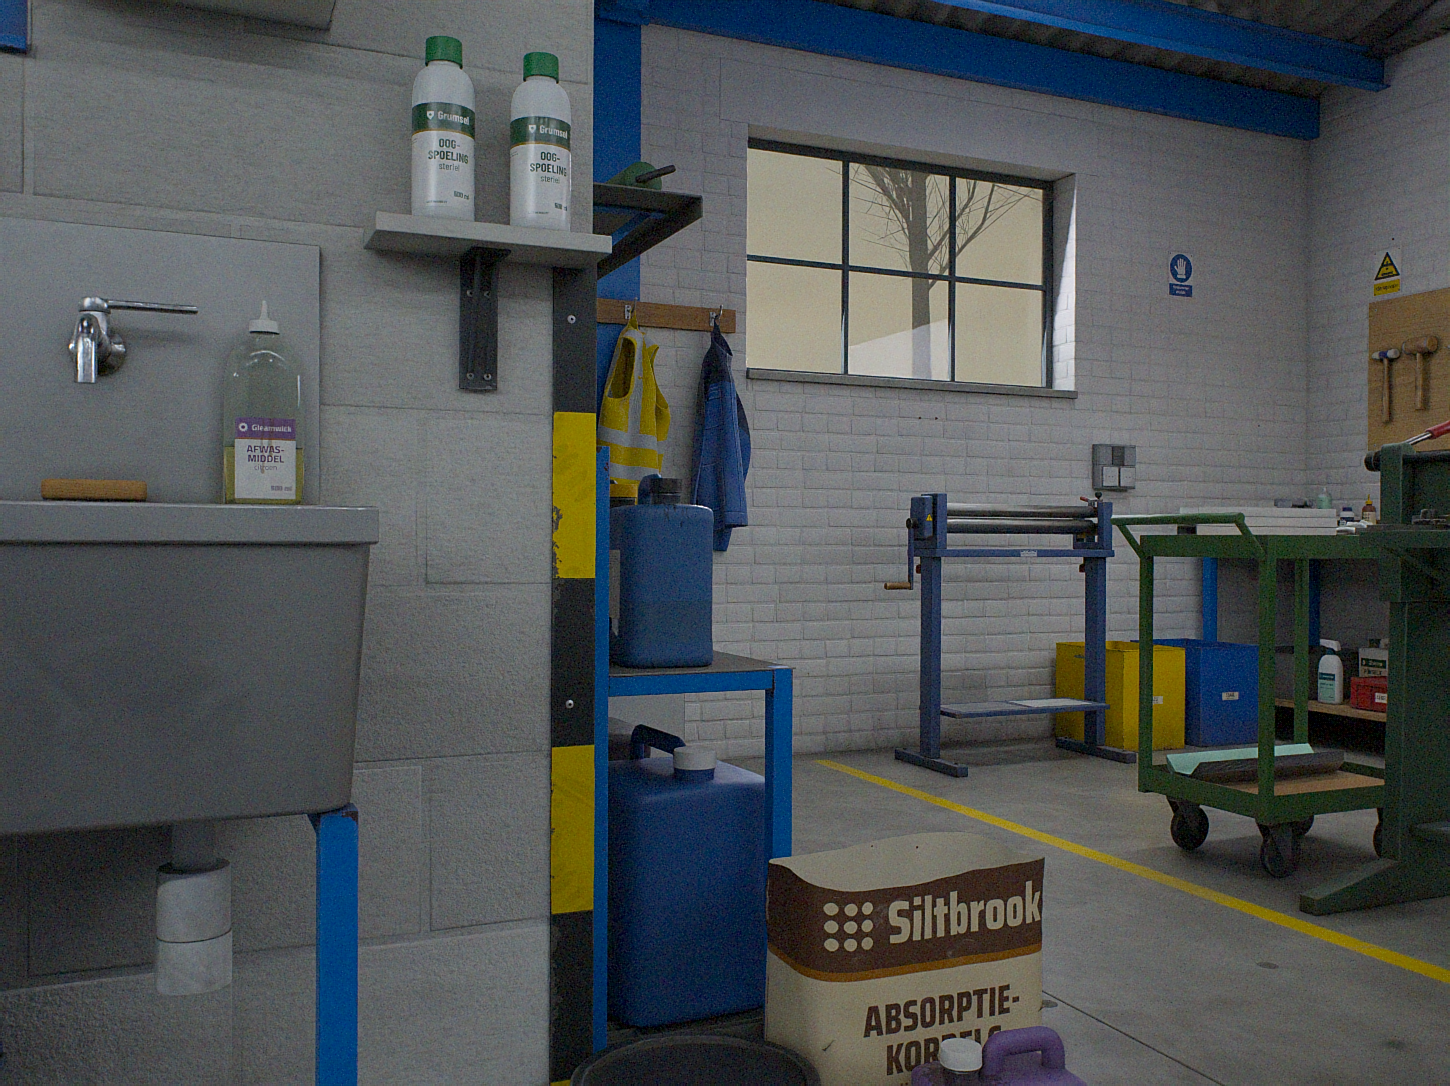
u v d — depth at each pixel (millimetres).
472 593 1484
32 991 1304
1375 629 5866
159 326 1341
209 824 1107
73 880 1318
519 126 1427
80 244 1310
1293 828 3706
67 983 1318
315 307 1404
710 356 4872
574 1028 1530
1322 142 6146
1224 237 6014
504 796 1500
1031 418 5573
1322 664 5413
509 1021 1503
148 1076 1348
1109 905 3011
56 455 1303
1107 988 2450
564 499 1521
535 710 1514
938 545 4764
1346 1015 2316
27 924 1303
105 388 1321
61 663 918
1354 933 2805
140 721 942
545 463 1517
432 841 1466
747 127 5016
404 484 1451
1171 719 5282
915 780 4576
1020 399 5546
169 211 1352
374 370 1436
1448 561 3033
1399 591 3030
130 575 933
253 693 972
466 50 1476
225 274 1366
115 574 928
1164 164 5863
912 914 1585
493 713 1494
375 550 1439
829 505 5172
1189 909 2982
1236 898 3076
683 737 2749
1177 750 5271
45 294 1298
